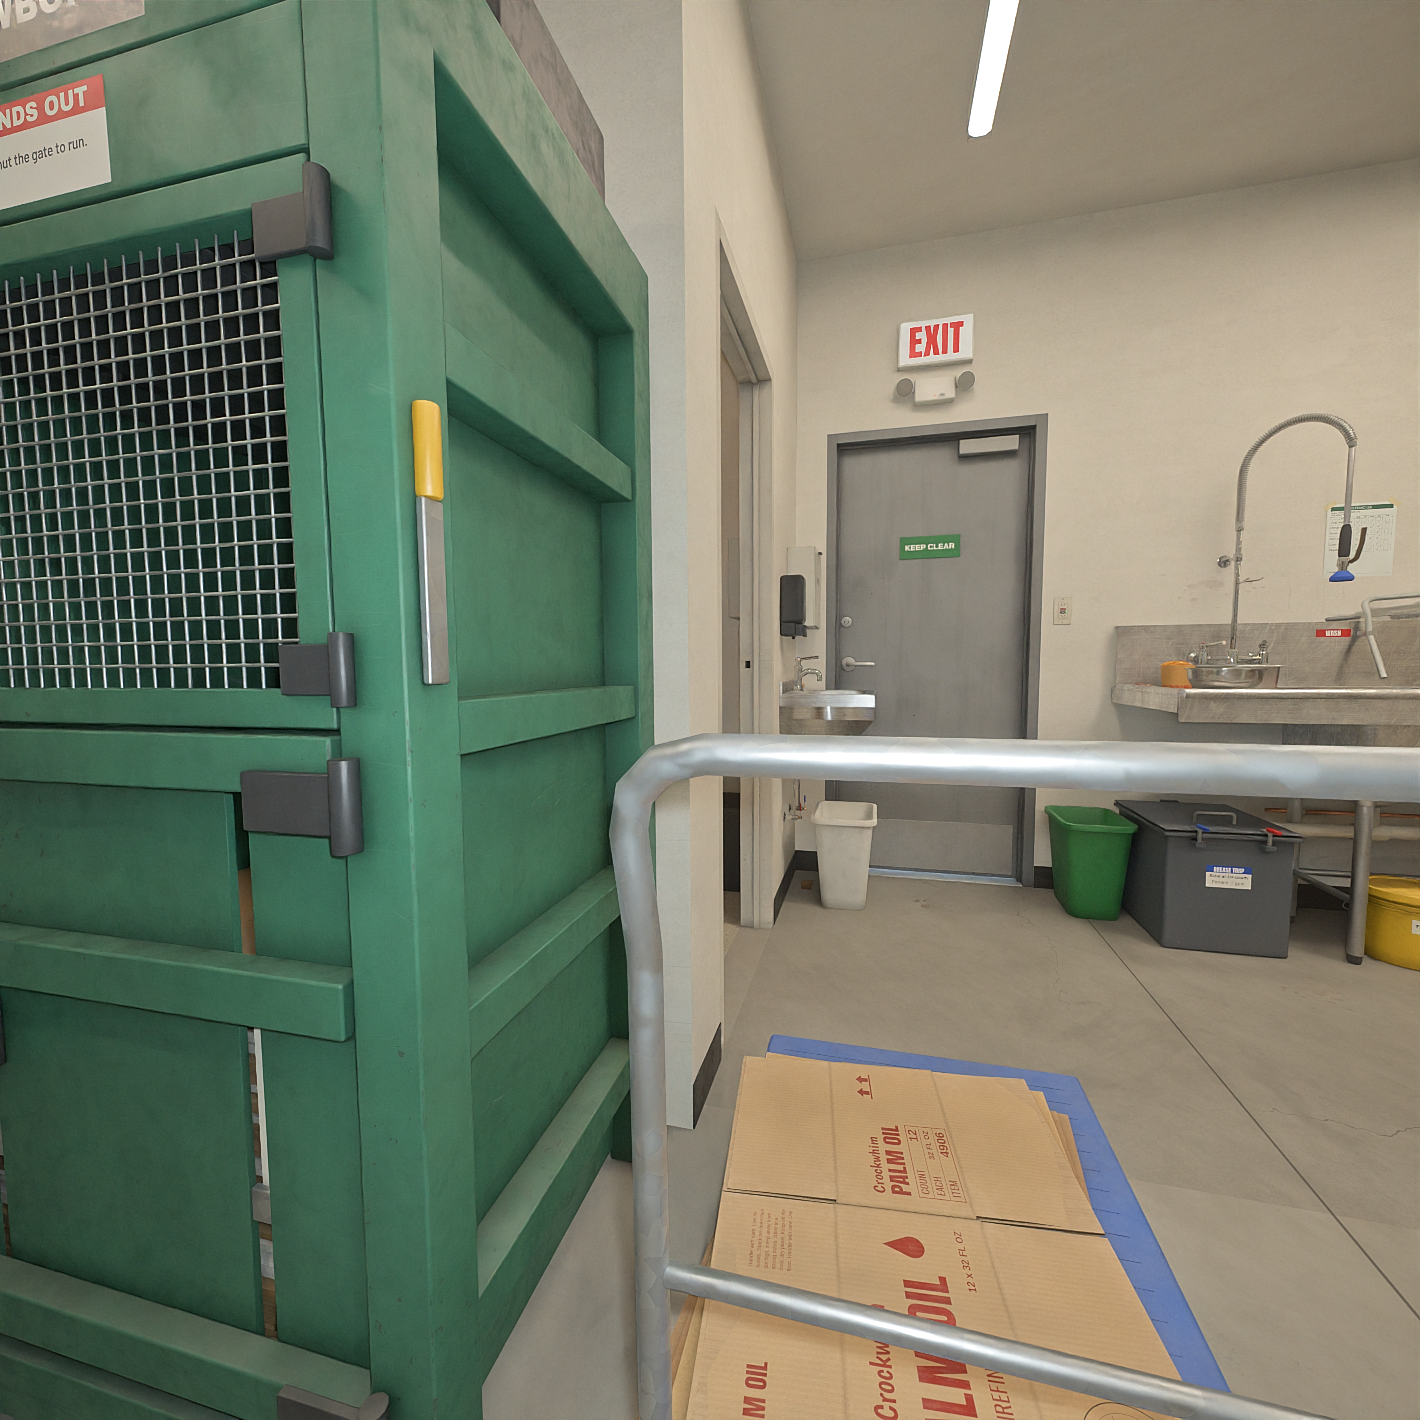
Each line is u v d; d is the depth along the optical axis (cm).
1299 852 242.6
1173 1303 81.1
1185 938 221.8
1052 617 275.1
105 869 76.1
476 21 69.9
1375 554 245.6
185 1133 76.0
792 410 280.9
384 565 60.1
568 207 90.7
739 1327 74.4
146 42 62.5
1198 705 209.7
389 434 58.9
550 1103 103.7
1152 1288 83.0
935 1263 82.1
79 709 71.3
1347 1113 142.0
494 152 75.4
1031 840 283.8
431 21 63.0
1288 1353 93.0
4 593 75.6
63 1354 78.6
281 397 105.1
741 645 236.4
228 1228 75.4
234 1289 75.9
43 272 70.4
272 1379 70.5
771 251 222.0
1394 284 238.5
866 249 281.9
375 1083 64.9
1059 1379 42.7
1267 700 204.9
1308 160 234.9
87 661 73.1
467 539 80.8
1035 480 272.8
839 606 303.6
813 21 182.5
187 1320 76.9
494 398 75.5
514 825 92.2
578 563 110.9
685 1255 108.5
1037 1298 77.5
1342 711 200.2
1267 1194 120.5
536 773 98.0
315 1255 72.3
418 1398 66.5
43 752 71.8
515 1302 94.3
